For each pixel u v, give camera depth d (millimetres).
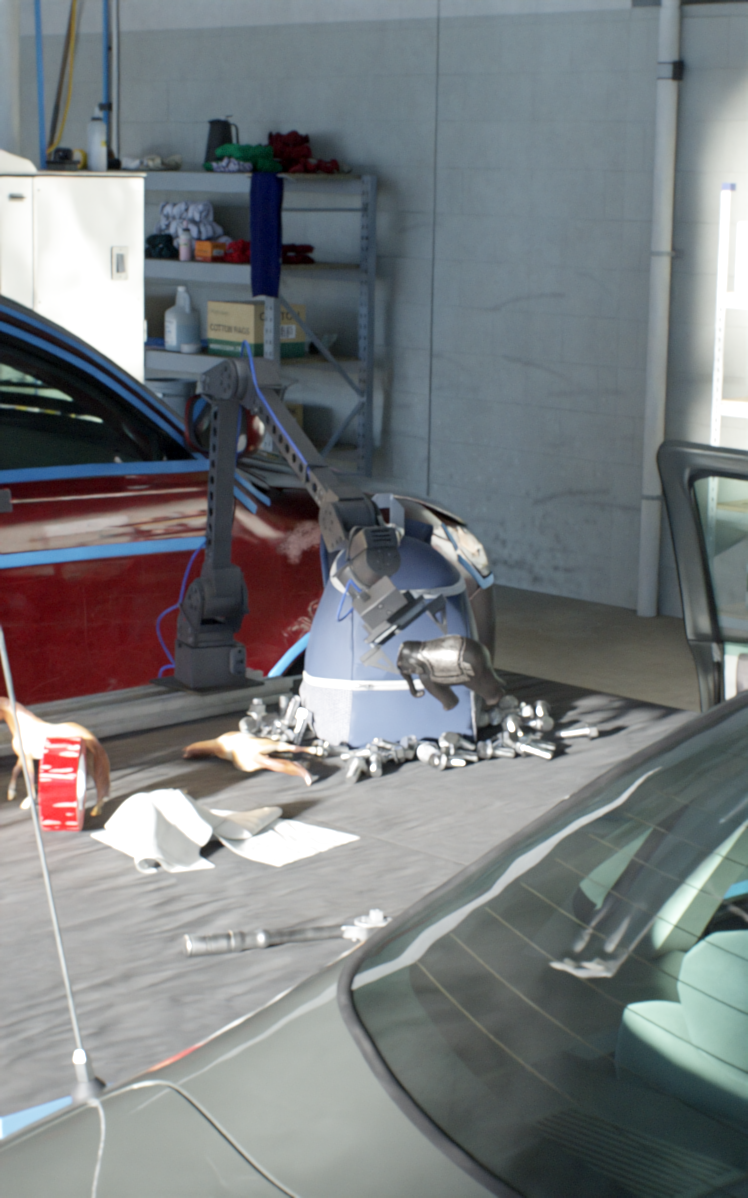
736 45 9321
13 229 7785
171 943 2791
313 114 11068
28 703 4927
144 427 5160
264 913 2910
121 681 5099
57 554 4914
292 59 11129
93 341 8078
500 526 10508
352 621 3721
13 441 5657
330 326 11144
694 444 4095
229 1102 1902
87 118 12271
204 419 5128
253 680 4010
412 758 3688
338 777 3565
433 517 5855
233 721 3912
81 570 4971
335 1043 1944
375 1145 1807
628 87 9726
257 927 2856
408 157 10661
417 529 3877
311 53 11032
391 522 3850
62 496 4932
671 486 4175
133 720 3834
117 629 5064
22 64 12614
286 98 11186
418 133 10600
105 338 8112
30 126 12623
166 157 11857
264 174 10199
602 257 9923
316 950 2776
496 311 10383
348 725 3716
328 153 11025
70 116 12370
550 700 4110
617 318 9903
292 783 3526
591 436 10074
